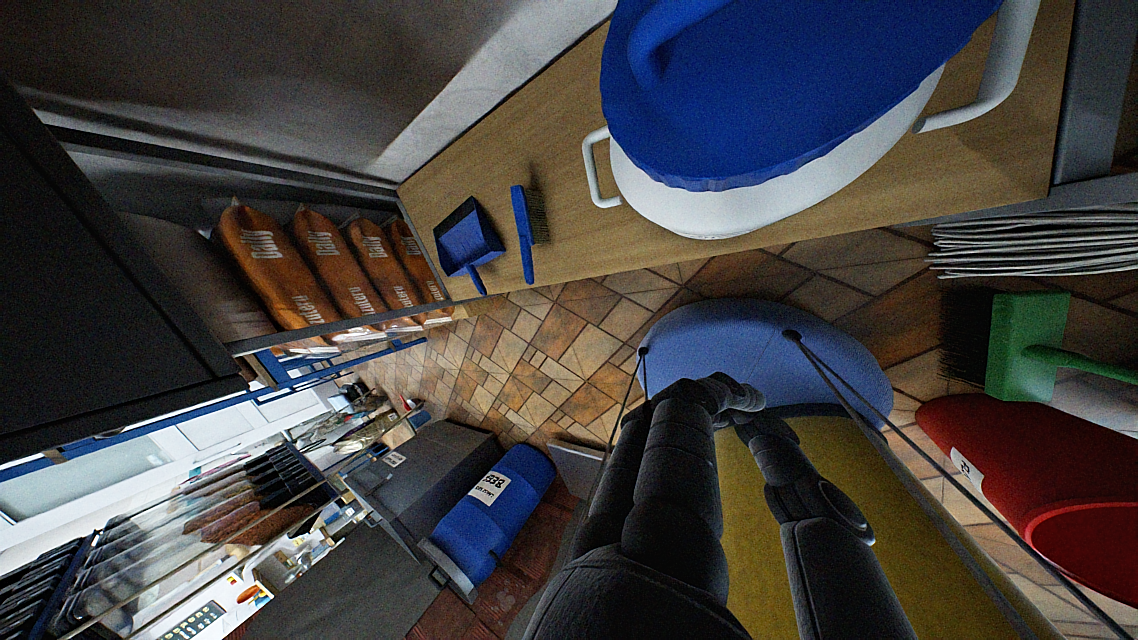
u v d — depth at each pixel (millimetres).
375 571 1147
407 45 350
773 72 106
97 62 301
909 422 546
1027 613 192
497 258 626
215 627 2322
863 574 72
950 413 466
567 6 340
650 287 705
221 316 519
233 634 1009
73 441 129
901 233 443
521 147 476
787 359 451
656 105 129
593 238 480
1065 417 388
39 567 1155
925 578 220
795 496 100
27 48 276
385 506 1129
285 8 285
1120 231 251
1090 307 382
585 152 242
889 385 415
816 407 446
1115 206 252
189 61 319
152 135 416
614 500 76
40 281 128
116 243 147
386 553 1222
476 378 1408
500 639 849
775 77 106
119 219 149
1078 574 325
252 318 563
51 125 338
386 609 994
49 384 126
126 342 144
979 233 384
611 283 759
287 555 2741
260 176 499
